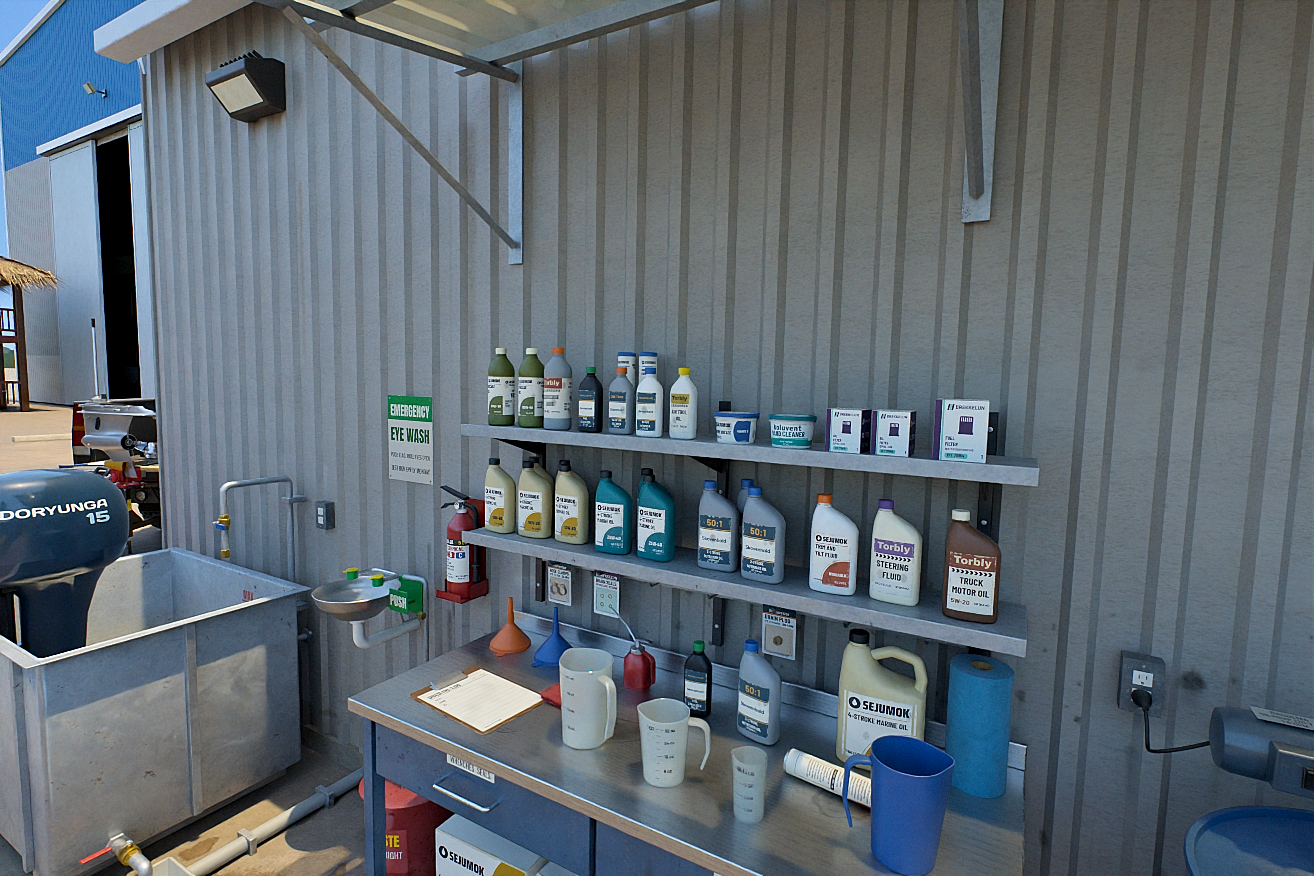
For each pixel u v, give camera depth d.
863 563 1.672
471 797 1.549
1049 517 1.471
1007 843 1.232
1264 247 1.259
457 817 1.940
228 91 2.761
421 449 2.487
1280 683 1.289
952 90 1.502
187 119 3.235
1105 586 1.426
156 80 3.364
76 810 2.094
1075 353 1.425
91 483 2.471
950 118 1.509
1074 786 1.462
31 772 2.075
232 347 3.168
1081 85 1.388
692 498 1.933
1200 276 1.293
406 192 2.453
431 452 2.460
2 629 2.294
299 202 2.817
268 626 2.597
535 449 2.145
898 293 1.593
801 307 1.728
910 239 1.580
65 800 2.068
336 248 2.696
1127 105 1.333
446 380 2.429
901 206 1.573
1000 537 1.504
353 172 2.590
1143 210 1.349
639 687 1.805
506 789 1.487
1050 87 1.401
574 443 1.770
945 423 1.351
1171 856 1.397
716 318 1.831
